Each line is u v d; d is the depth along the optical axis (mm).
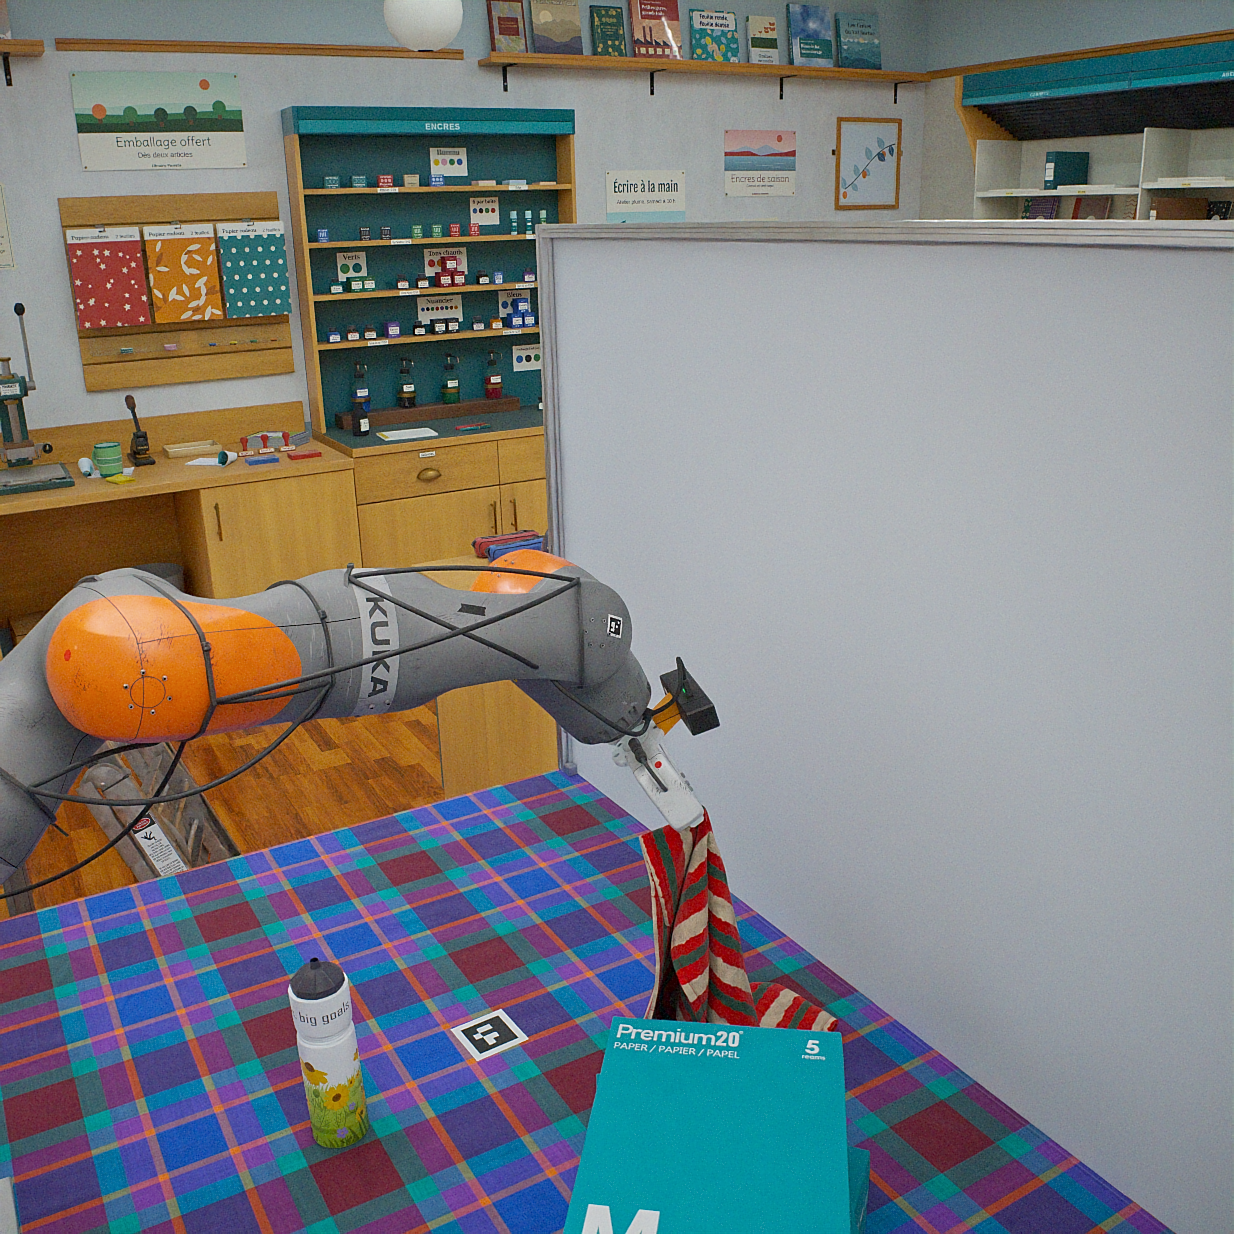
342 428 4849
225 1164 1252
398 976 1567
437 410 5011
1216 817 1012
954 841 1307
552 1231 1160
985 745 1239
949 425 1201
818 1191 895
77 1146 1278
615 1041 1069
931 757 1315
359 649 1025
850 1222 868
